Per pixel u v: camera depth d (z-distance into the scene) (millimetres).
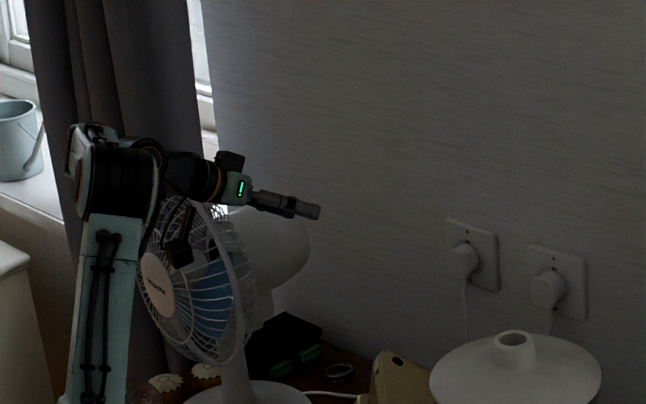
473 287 1691
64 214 1915
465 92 1606
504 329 1676
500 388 1281
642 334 1533
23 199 2417
